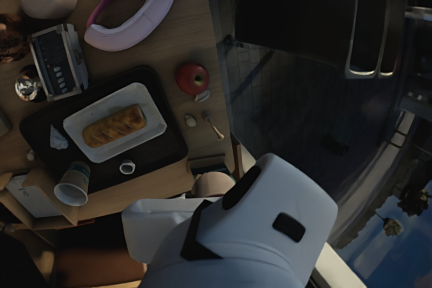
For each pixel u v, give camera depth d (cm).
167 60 35.1
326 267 46.4
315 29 47.5
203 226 7.3
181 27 33.7
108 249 58.9
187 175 48.4
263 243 6.6
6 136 24.7
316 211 7.7
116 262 53.9
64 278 40.7
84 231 65.0
